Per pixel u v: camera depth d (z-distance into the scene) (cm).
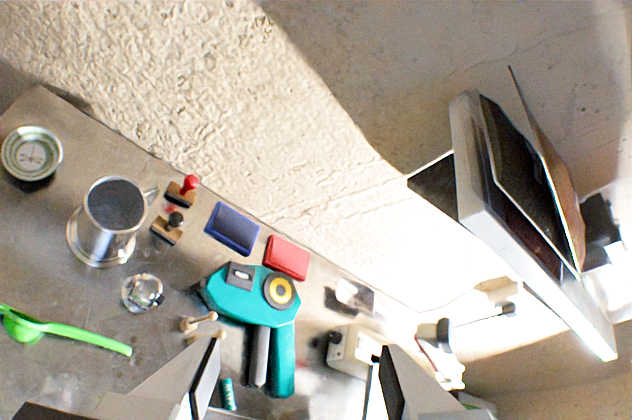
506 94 43.8
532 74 40.6
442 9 37.2
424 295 90.8
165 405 8.1
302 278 73.6
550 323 93.0
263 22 42.6
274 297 63.5
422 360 77.4
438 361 65.6
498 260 73.3
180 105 55.7
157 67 50.3
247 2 40.6
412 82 45.8
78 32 46.3
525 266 39.0
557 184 32.9
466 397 146.9
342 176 62.4
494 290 82.2
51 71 52.9
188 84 52.1
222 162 64.9
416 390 9.5
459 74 43.3
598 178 50.5
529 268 39.2
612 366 116.6
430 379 10.0
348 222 72.3
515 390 154.7
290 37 43.7
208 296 57.5
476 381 148.1
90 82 54.1
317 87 49.2
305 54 45.4
